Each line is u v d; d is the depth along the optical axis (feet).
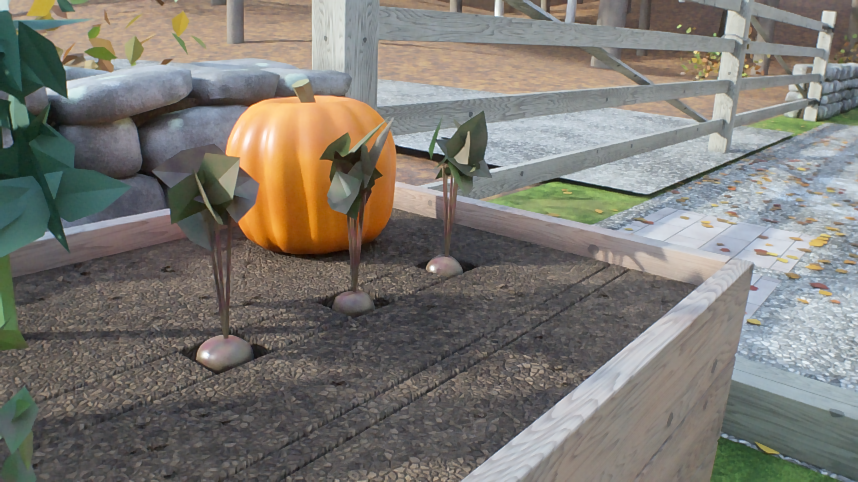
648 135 13.008
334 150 2.948
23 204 2.419
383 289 3.345
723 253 9.085
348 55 6.134
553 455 1.830
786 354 6.160
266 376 2.463
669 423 2.785
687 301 2.914
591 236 3.945
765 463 4.516
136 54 9.030
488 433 2.172
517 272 3.668
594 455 2.106
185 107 5.032
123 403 2.237
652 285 3.559
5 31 2.270
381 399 2.346
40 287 3.165
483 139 3.471
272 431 2.128
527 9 8.820
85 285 3.217
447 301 3.231
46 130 2.670
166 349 2.627
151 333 2.755
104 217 4.451
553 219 4.138
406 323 2.968
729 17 16.290
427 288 3.384
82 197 2.535
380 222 3.815
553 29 9.239
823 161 17.156
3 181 2.427
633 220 10.598
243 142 3.534
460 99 7.926
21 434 1.206
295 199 3.516
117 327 2.793
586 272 3.715
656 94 12.817
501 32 8.266
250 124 3.552
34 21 2.559
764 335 6.556
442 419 2.240
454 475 1.955
